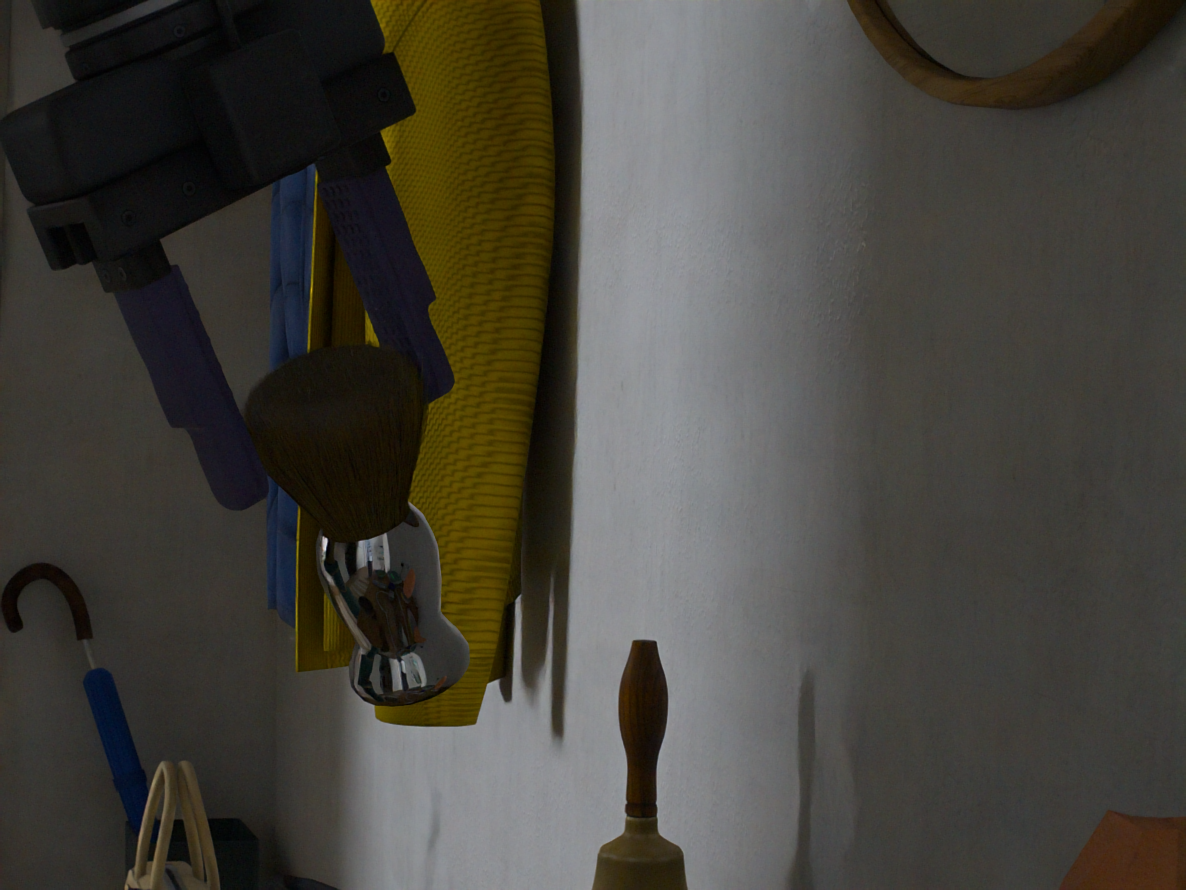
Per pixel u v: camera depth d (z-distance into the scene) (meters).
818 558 1.147
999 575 0.937
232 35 0.629
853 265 1.104
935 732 0.999
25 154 0.635
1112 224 0.842
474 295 1.653
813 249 1.159
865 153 1.090
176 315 0.648
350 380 0.668
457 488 1.630
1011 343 0.929
